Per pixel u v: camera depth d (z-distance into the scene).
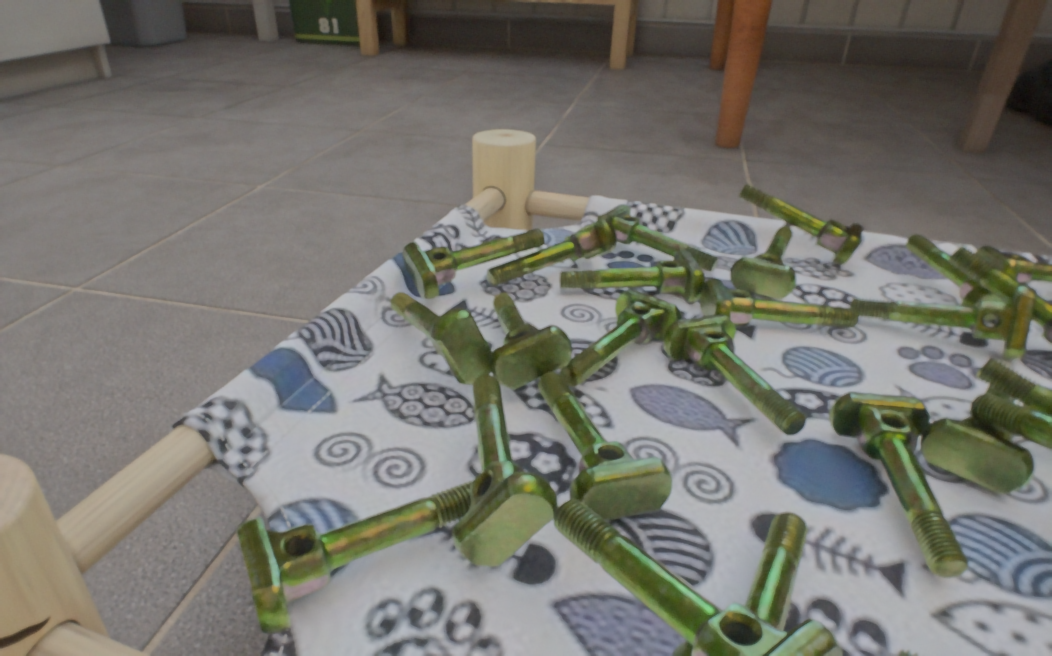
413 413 0.252
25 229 0.705
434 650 0.172
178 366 0.486
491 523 0.176
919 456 0.241
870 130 1.141
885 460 0.221
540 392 0.268
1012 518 0.215
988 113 0.996
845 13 1.702
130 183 0.840
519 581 0.189
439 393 0.264
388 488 0.218
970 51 1.672
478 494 0.188
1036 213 0.795
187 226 0.723
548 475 0.227
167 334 0.525
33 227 0.710
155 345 0.510
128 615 0.308
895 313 0.311
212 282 0.604
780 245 0.363
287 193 0.816
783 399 0.243
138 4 1.788
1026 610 0.185
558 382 0.249
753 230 0.410
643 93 1.390
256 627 0.304
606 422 0.252
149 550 0.341
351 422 0.247
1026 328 0.282
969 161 0.985
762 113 1.243
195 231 0.708
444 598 0.184
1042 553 0.203
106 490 0.197
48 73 1.335
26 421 0.429
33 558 0.156
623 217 0.386
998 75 0.968
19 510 0.152
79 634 0.165
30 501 0.156
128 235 0.695
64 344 0.510
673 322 0.285
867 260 0.390
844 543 0.205
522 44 1.914
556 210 0.449
